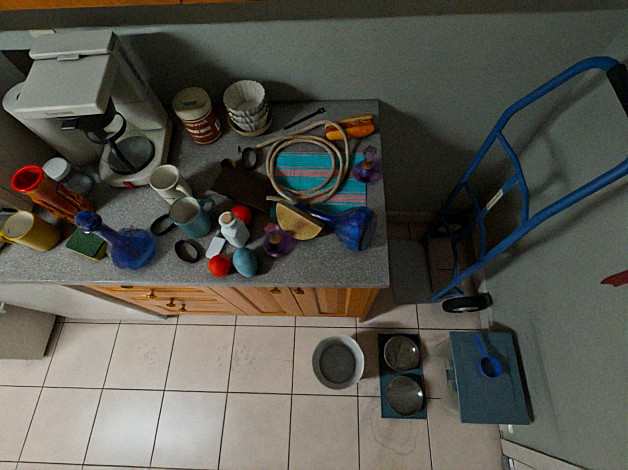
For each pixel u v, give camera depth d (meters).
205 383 1.599
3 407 1.603
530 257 1.250
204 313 1.539
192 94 0.942
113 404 1.583
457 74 0.985
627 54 0.834
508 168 1.410
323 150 1.003
